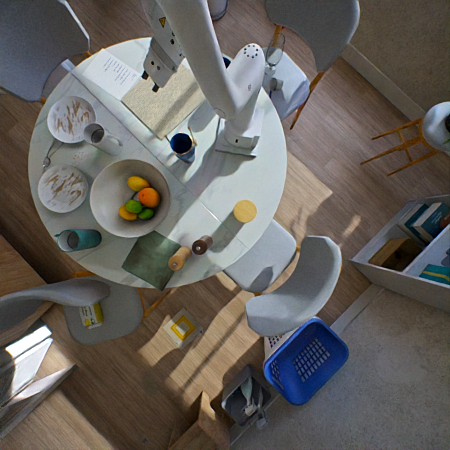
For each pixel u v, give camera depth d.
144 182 0.548
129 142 0.618
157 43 0.372
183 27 0.220
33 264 1.348
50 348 1.321
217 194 0.609
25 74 0.719
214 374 1.307
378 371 0.915
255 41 1.416
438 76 1.114
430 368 0.788
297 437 0.957
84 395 1.305
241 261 0.869
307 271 0.659
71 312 0.866
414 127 1.380
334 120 1.385
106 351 1.318
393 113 1.385
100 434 1.293
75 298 0.566
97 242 0.582
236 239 0.602
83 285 0.659
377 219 1.350
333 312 1.322
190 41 0.234
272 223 0.883
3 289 0.968
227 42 1.417
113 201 0.569
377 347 1.000
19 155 1.385
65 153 0.618
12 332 1.036
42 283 1.148
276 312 0.608
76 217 0.608
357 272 1.334
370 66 1.316
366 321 1.157
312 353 1.255
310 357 1.176
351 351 1.085
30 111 1.400
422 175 1.363
